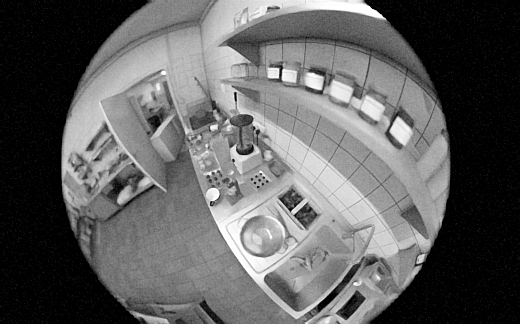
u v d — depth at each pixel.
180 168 2.093
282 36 0.281
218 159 0.893
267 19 0.133
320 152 0.560
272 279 0.532
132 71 0.546
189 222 1.377
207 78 1.598
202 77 1.544
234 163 0.902
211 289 0.726
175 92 1.424
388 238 0.209
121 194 1.185
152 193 1.645
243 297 0.685
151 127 3.049
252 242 0.539
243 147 0.706
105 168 0.884
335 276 0.343
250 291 0.756
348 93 0.189
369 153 0.305
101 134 0.585
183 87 1.460
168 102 4.966
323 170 0.593
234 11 0.275
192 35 0.777
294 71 0.289
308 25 0.125
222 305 0.555
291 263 0.614
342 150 0.430
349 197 0.473
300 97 0.261
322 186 0.648
